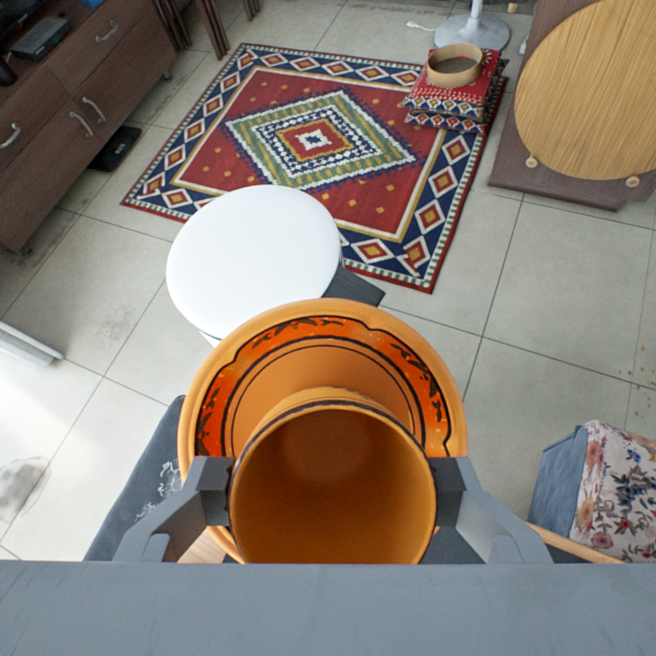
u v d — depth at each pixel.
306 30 2.299
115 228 1.853
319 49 2.206
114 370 1.541
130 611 0.095
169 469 0.905
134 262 1.751
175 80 2.273
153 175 1.956
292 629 0.092
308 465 0.210
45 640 0.090
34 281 1.789
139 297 1.669
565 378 1.296
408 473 0.162
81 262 1.796
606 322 1.353
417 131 1.833
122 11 1.832
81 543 1.292
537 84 1.196
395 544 0.150
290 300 0.750
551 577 0.101
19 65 1.628
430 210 1.638
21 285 1.790
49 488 1.383
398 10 2.259
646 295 1.372
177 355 1.530
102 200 1.944
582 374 1.294
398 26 2.196
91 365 1.565
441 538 0.430
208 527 0.199
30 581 0.101
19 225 1.711
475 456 1.238
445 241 1.567
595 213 1.534
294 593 0.098
